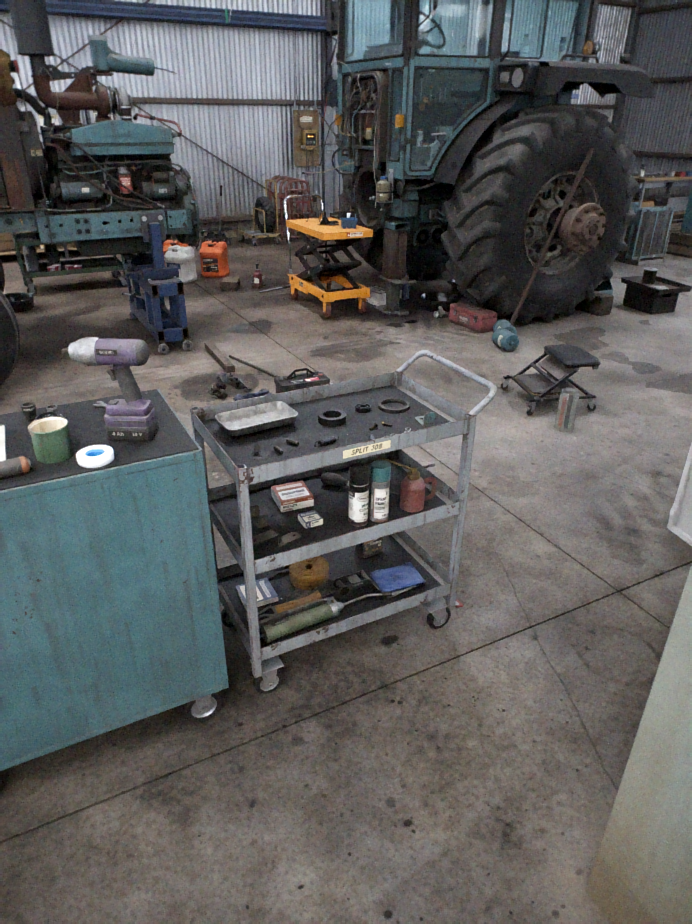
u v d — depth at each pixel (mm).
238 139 9758
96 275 7819
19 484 1446
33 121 4535
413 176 5554
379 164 5782
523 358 5211
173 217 5105
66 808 1815
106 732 2039
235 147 9782
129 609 1711
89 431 1690
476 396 4499
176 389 4587
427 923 1561
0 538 1469
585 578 2731
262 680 2145
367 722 2077
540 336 5735
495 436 3938
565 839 1744
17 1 4135
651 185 10605
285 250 9325
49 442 1506
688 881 1311
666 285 6514
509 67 5200
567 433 3981
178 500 1638
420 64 5126
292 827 1770
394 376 2360
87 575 1611
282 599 2298
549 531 3039
